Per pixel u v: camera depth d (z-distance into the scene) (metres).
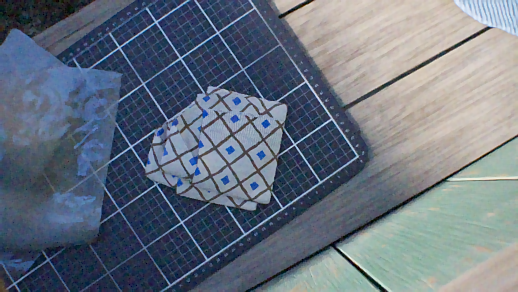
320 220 0.793
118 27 0.800
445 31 0.801
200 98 0.789
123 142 0.794
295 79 0.797
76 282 0.788
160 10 0.800
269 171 0.786
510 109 0.798
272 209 0.791
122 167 0.793
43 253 0.789
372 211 0.793
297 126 0.795
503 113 0.797
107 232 0.790
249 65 0.798
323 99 0.796
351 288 0.513
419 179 0.795
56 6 1.662
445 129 0.797
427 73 0.799
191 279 0.788
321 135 0.794
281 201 0.791
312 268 0.711
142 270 0.789
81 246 0.790
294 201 0.791
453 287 0.280
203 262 0.789
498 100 0.798
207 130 0.777
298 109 0.796
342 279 0.566
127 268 0.789
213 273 0.791
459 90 0.799
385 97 0.798
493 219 0.470
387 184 0.794
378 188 0.794
